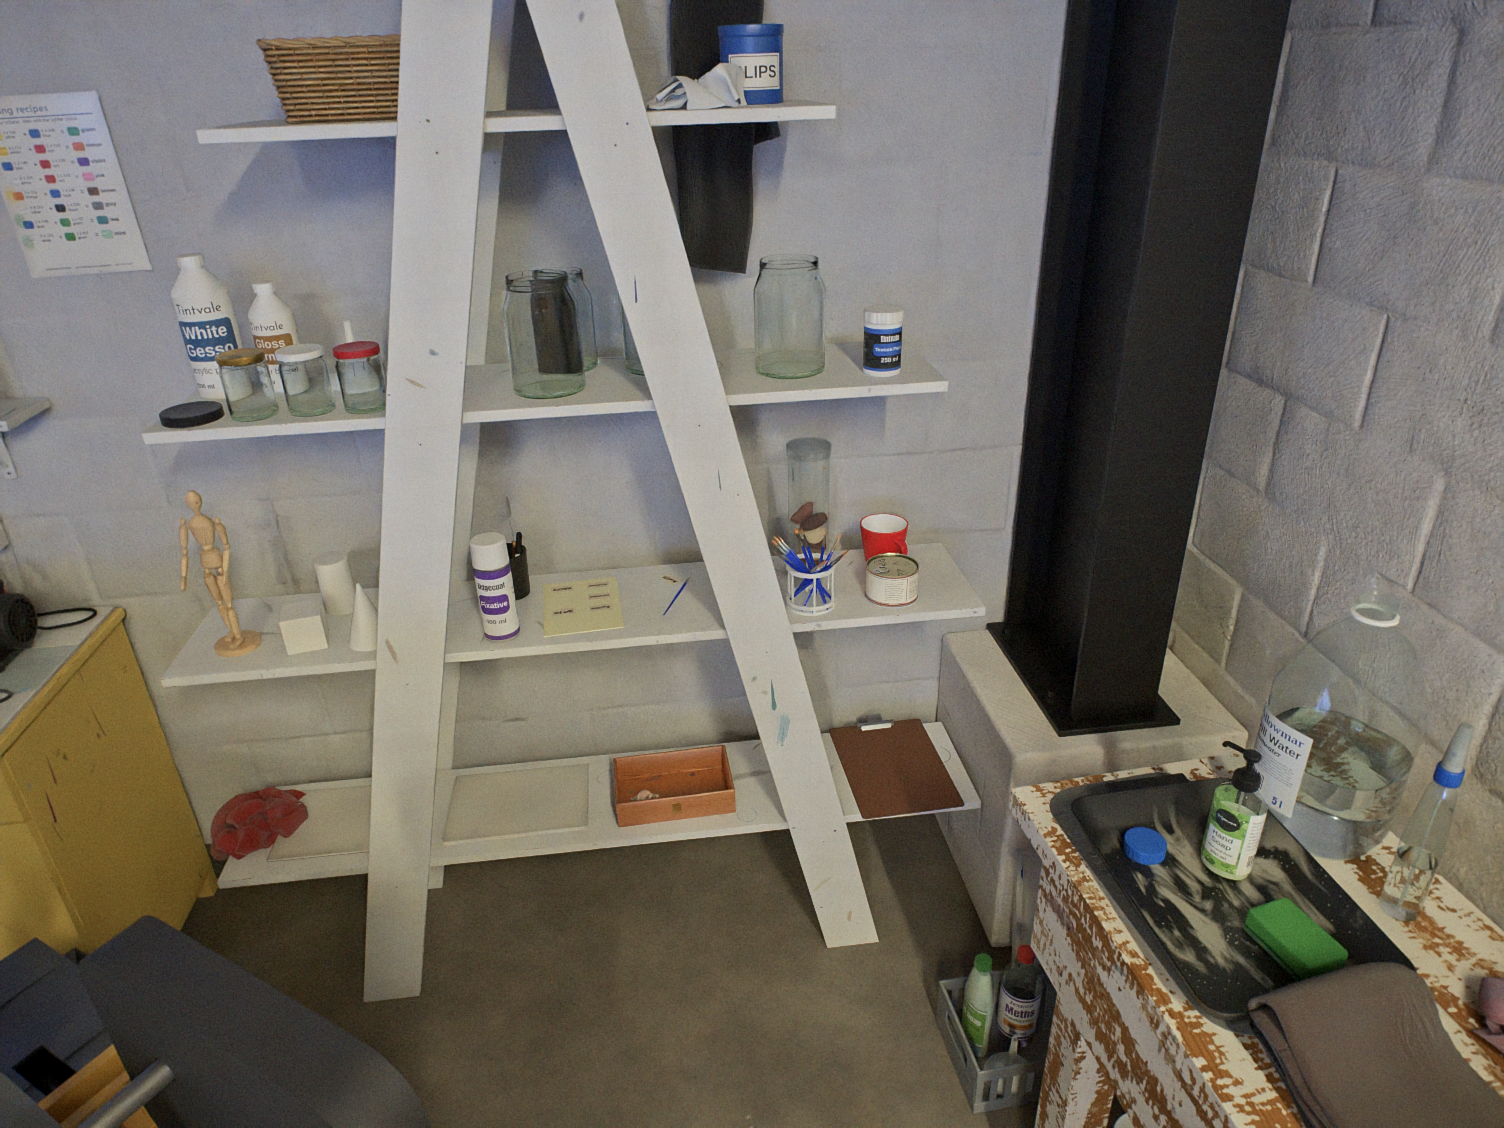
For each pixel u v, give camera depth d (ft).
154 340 6.142
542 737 7.844
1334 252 5.442
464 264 4.819
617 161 4.692
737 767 7.332
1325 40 5.379
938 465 7.179
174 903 7.297
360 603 5.884
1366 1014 3.330
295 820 6.763
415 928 6.719
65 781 6.103
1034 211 6.440
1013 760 6.447
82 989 4.626
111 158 5.653
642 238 4.864
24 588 6.764
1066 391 6.944
